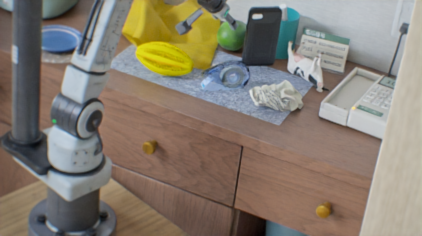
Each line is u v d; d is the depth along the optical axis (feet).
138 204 6.644
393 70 7.516
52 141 5.767
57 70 6.829
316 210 6.395
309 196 6.489
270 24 7.113
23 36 5.566
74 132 5.673
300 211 6.571
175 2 8.017
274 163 6.483
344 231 6.502
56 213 5.983
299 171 6.433
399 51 7.427
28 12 5.493
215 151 6.631
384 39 7.433
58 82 6.908
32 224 6.070
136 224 6.455
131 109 6.756
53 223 6.036
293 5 7.609
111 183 6.806
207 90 6.868
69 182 5.750
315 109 6.862
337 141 6.538
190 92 6.810
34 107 5.838
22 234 6.200
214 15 7.041
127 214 6.533
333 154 6.393
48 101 7.021
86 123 5.665
